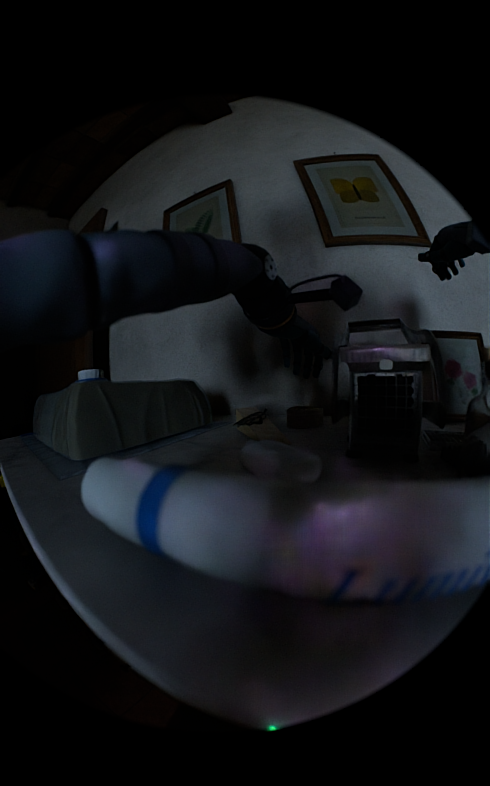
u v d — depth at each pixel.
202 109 0.314
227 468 0.210
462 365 0.248
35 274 0.055
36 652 0.285
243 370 0.592
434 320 0.311
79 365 0.785
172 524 0.070
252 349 0.570
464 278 0.223
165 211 0.620
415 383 0.163
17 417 3.011
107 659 0.404
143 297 0.106
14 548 0.920
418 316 0.334
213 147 0.468
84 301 0.080
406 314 0.351
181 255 0.105
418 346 0.133
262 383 0.570
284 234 0.460
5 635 0.269
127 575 0.075
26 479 0.169
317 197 0.367
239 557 0.057
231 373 0.612
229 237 0.536
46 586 0.715
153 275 0.101
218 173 0.498
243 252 0.149
